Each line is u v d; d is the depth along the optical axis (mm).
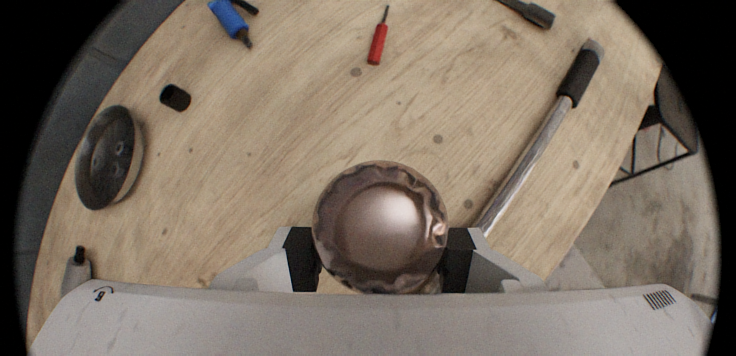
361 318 61
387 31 319
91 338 52
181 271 356
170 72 332
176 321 59
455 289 107
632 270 1226
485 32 318
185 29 324
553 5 306
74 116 298
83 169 320
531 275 84
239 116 337
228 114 337
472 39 320
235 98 335
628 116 319
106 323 56
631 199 1192
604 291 65
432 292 329
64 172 349
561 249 342
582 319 57
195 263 355
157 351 52
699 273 1207
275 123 337
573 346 51
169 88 300
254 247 351
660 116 548
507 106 328
